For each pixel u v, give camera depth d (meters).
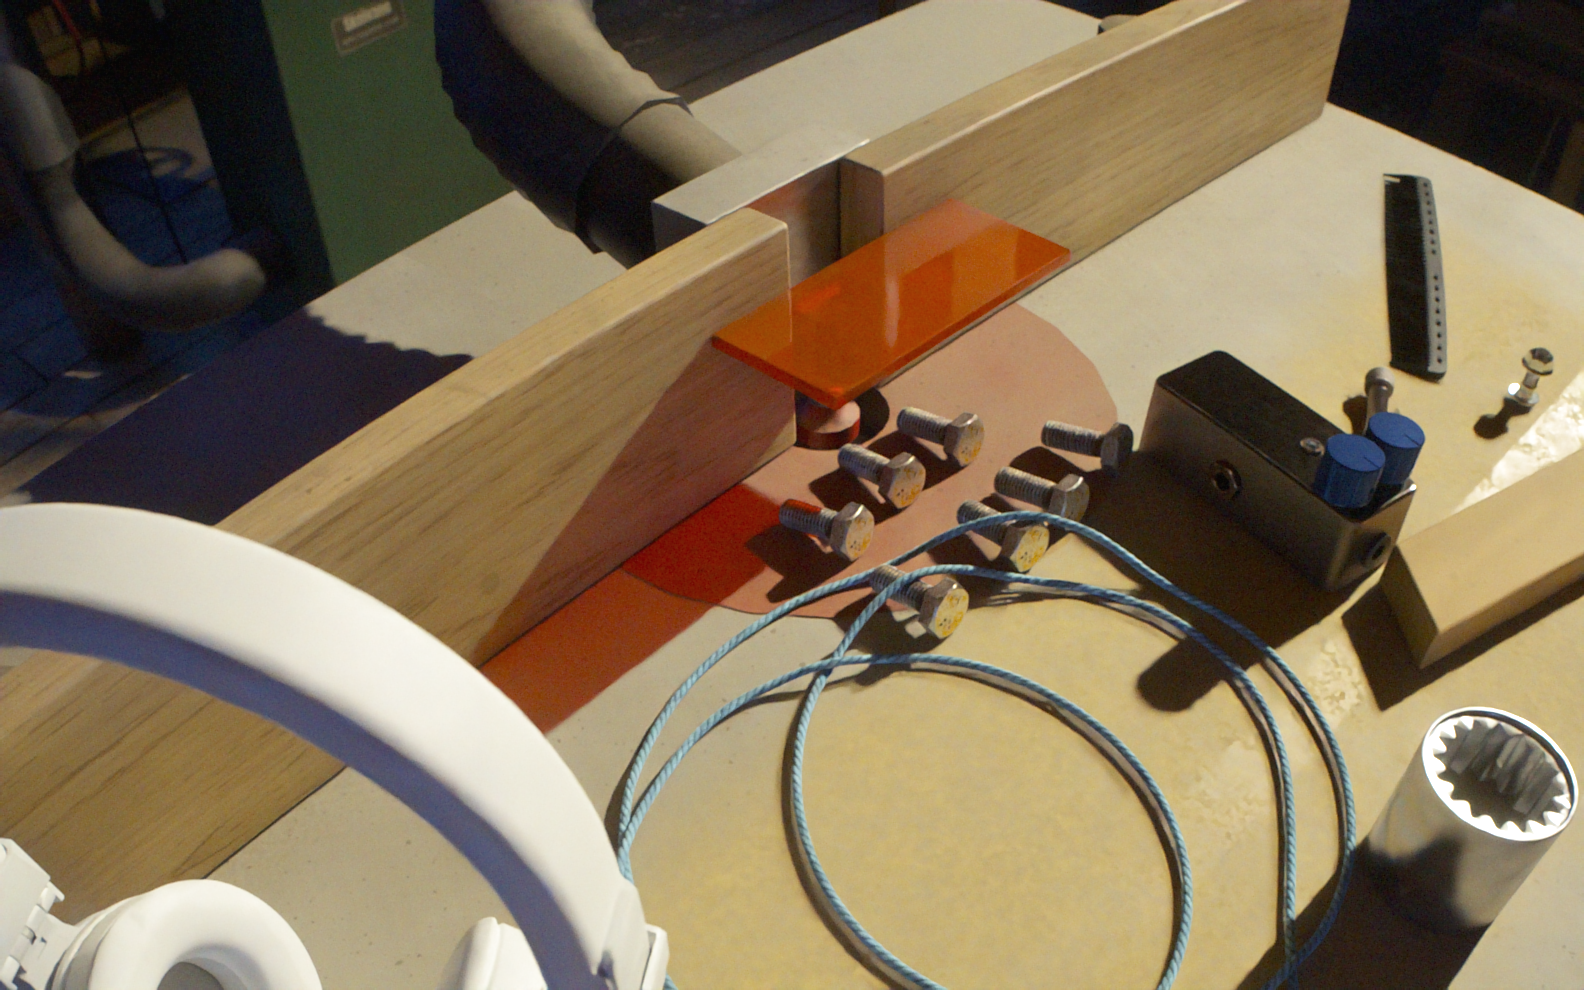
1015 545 0.398
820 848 0.363
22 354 2.150
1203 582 0.404
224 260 1.772
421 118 1.698
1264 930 0.340
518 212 0.554
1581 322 0.472
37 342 2.165
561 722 0.394
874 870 0.358
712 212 0.379
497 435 0.349
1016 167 0.430
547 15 0.419
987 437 0.447
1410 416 0.442
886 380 0.462
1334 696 0.377
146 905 0.284
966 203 0.425
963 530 0.403
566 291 0.515
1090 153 0.455
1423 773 0.307
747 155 0.397
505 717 0.194
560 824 0.203
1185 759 0.369
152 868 0.357
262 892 0.372
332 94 1.577
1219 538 0.413
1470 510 0.392
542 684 0.403
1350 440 0.365
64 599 0.164
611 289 0.360
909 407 0.443
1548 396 0.446
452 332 0.506
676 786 0.379
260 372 0.506
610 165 0.412
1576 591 0.394
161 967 0.286
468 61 0.426
